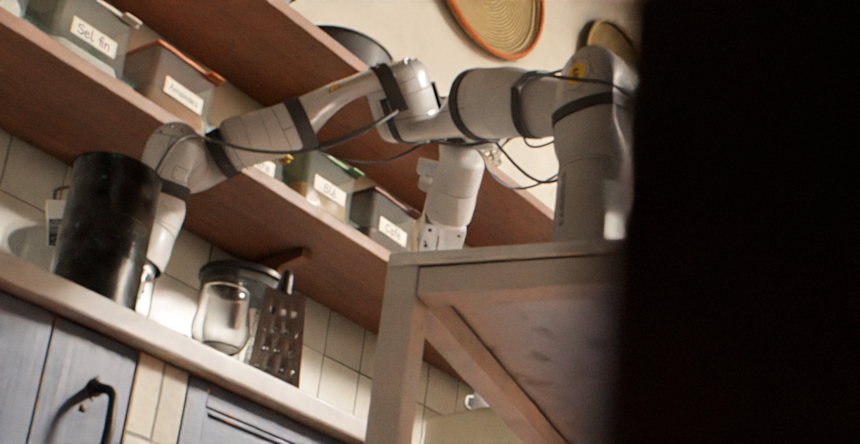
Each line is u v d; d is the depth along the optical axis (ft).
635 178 0.308
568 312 4.866
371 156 8.917
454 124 5.791
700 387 0.279
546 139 11.203
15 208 6.823
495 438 8.505
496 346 5.190
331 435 5.814
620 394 0.290
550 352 5.219
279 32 7.697
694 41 0.312
